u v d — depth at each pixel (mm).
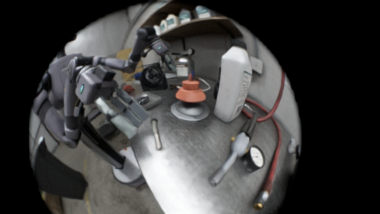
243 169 104
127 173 803
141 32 124
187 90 179
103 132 1484
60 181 375
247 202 62
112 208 717
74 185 632
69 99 101
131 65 353
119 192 881
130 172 808
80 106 116
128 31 680
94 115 1048
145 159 157
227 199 82
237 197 78
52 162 328
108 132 1442
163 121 221
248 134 103
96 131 538
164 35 298
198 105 211
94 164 1218
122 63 353
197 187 110
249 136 102
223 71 109
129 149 1010
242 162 113
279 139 84
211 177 96
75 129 184
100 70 84
